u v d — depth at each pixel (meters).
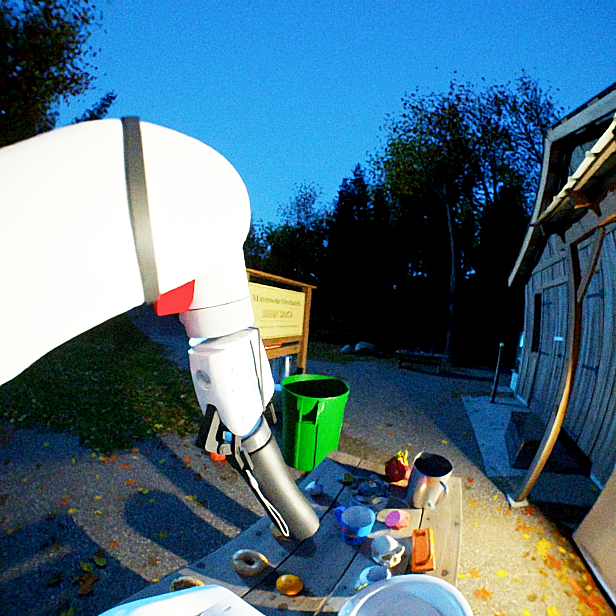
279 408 2.623
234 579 0.176
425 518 0.384
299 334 2.472
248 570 0.208
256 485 0.210
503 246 6.430
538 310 2.425
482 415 2.316
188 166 0.067
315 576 0.219
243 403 0.194
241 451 0.194
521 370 2.714
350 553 0.296
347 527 0.336
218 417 0.181
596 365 0.730
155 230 0.056
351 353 7.352
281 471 0.240
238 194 0.107
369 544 0.323
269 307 1.994
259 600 0.127
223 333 0.183
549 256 1.894
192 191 0.070
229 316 0.185
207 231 0.083
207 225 0.083
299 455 1.533
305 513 0.234
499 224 6.225
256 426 0.244
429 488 0.433
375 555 0.270
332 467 0.709
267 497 0.220
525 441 1.037
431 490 0.429
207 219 0.082
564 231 0.712
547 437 0.650
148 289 0.059
